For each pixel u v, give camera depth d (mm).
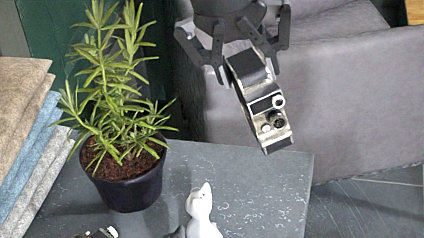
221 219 876
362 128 1648
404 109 1633
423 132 1703
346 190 2131
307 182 913
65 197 933
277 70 780
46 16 1469
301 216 868
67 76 1607
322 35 1920
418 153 1754
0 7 1247
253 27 727
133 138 809
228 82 794
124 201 875
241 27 723
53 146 940
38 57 1450
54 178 943
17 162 847
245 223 868
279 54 1485
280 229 855
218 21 726
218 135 1573
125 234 871
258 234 852
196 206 755
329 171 1730
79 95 1689
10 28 1290
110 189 858
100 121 785
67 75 1607
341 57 1497
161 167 866
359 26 1957
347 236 1991
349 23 1971
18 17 1348
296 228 854
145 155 883
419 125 1682
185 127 2432
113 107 785
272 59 769
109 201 886
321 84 1531
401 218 2025
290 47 1508
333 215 2057
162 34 2357
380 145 1703
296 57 1483
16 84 864
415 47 1518
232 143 1598
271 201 893
